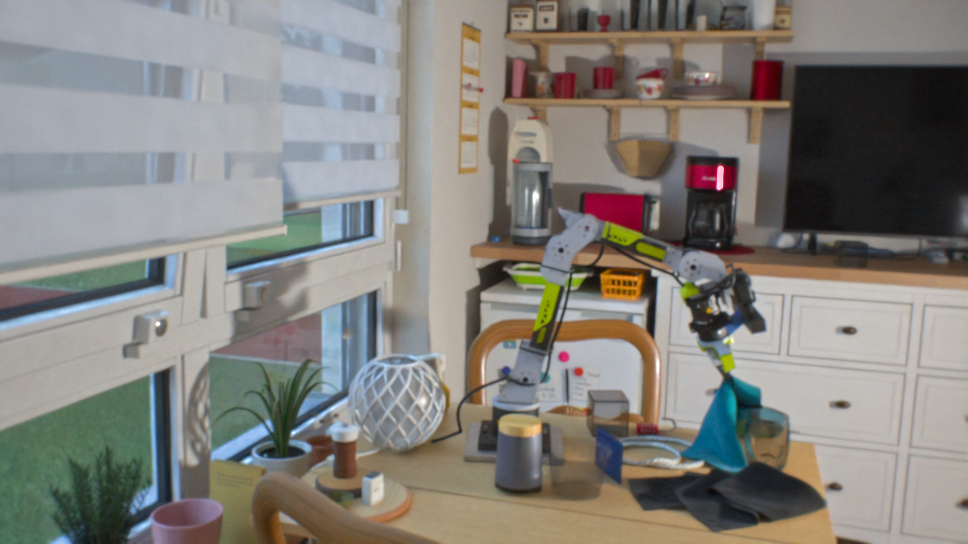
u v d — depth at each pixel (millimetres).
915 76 2858
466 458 1640
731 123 3189
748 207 3211
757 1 2968
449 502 1453
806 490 1447
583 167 3370
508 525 1372
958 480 2615
